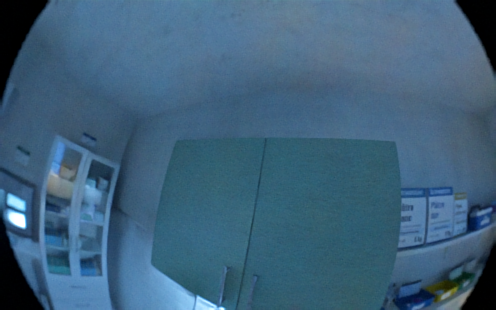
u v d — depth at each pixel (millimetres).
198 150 609
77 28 311
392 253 250
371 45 487
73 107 858
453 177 365
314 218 377
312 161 436
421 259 337
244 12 509
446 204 266
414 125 586
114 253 1068
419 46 317
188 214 518
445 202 272
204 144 608
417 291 237
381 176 342
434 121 516
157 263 485
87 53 578
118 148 1529
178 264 455
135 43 642
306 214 389
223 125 1075
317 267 322
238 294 355
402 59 454
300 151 460
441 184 409
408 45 359
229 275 389
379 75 631
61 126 745
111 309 717
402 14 239
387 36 392
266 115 976
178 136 1223
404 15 236
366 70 643
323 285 294
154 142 1349
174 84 1068
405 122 618
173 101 1302
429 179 463
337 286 278
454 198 249
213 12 512
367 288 239
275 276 349
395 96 688
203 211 501
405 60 447
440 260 253
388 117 675
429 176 467
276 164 473
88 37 443
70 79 723
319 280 304
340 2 351
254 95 1081
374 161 364
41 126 484
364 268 270
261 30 599
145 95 1222
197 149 613
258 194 458
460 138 369
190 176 576
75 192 738
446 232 223
